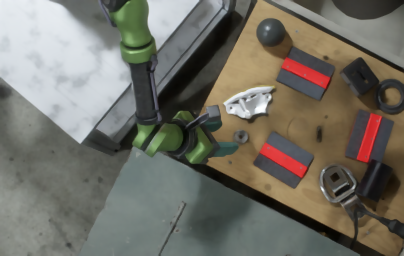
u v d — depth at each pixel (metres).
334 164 2.116
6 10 2.153
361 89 2.081
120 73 2.147
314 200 2.125
